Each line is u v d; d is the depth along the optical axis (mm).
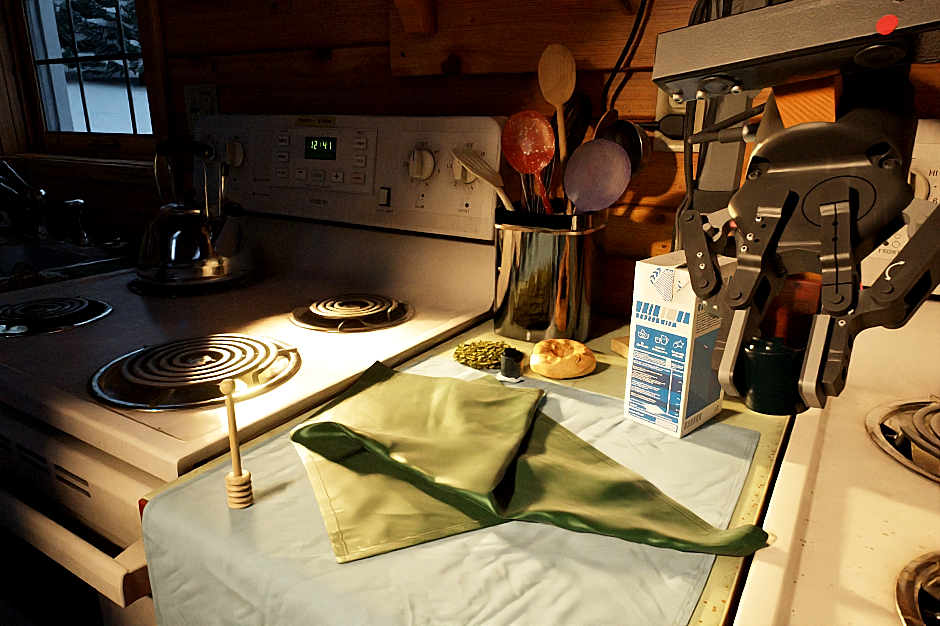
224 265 1139
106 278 1222
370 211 1122
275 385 744
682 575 450
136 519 611
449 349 886
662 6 887
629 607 421
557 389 756
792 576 438
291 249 1268
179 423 654
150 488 606
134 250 1613
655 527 491
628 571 454
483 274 1044
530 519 502
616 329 975
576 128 1004
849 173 314
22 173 2000
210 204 1166
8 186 1608
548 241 860
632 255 1018
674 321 618
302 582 441
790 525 487
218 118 1309
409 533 492
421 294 1098
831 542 478
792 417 742
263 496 540
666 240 984
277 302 1077
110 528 647
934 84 767
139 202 1703
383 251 1150
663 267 614
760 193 337
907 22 246
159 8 1471
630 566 459
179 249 1104
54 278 1243
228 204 1099
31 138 2079
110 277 1229
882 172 304
